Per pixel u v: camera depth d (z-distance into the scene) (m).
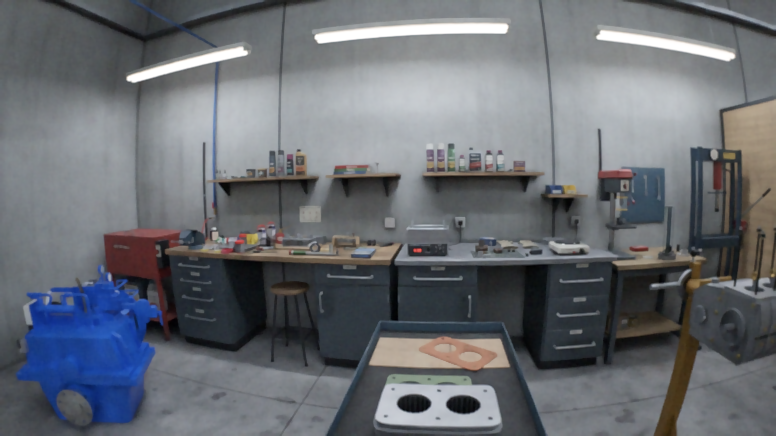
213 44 3.090
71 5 2.155
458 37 2.908
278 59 3.140
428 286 2.407
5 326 1.666
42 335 1.321
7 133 1.765
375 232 3.116
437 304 2.390
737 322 0.729
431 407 0.655
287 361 2.624
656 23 2.615
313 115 3.126
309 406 2.017
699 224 2.306
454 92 2.948
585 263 2.232
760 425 1.086
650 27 2.630
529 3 2.794
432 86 2.969
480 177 2.966
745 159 2.262
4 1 1.440
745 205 2.286
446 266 2.366
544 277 2.374
